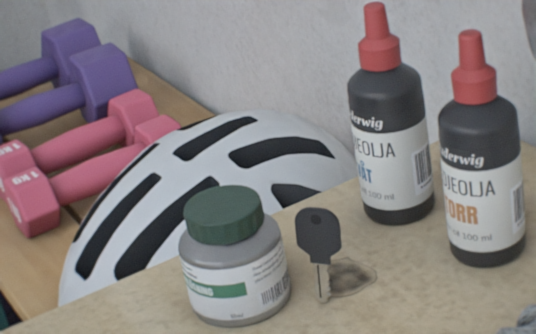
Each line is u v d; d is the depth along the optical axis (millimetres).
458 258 628
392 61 637
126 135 1162
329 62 983
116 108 1157
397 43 637
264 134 856
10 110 1191
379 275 633
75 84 1220
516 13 734
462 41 578
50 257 1020
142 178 851
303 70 1032
